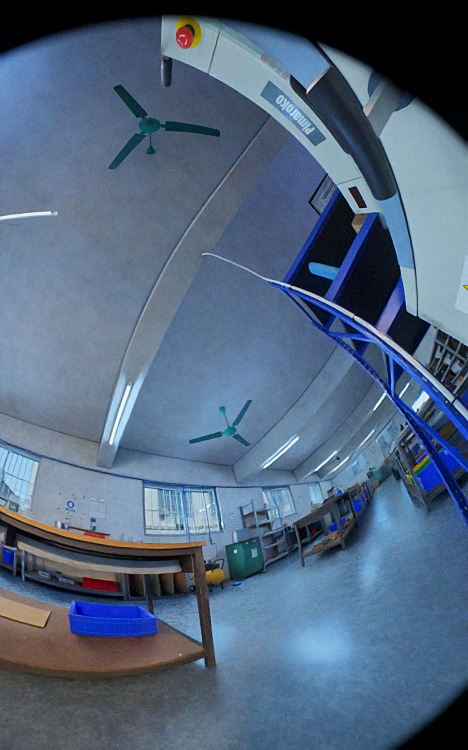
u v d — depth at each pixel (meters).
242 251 1.468
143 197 0.831
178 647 0.283
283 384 3.117
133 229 1.209
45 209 0.580
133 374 2.121
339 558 0.848
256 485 4.895
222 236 1.324
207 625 0.366
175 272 1.329
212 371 2.854
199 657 0.204
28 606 0.329
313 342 2.430
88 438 3.727
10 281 1.189
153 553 0.615
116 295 1.883
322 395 2.794
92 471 3.329
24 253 0.971
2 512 0.393
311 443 4.953
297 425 3.329
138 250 1.459
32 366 2.350
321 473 7.015
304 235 1.006
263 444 4.173
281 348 2.566
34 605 0.386
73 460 3.276
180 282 1.411
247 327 2.327
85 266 1.481
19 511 1.976
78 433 3.593
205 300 2.042
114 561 0.610
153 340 1.848
